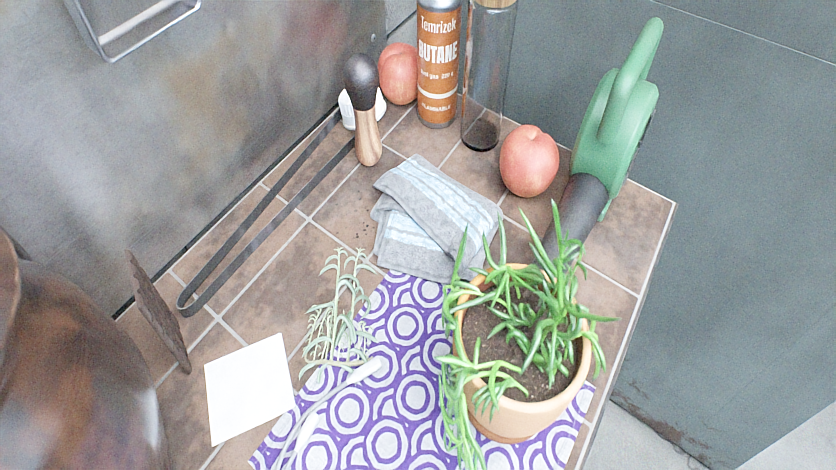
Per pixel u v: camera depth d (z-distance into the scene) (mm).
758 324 847
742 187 729
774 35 596
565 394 363
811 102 609
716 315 896
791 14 573
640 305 555
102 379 306
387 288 567
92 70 434
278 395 495
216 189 620
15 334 264
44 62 399
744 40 619
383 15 789
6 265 263
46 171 433
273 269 589
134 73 469
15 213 424
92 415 291
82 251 492
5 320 245
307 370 512
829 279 720
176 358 485
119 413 316
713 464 1151
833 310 745
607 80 555
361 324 539
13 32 373
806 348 814
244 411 486
